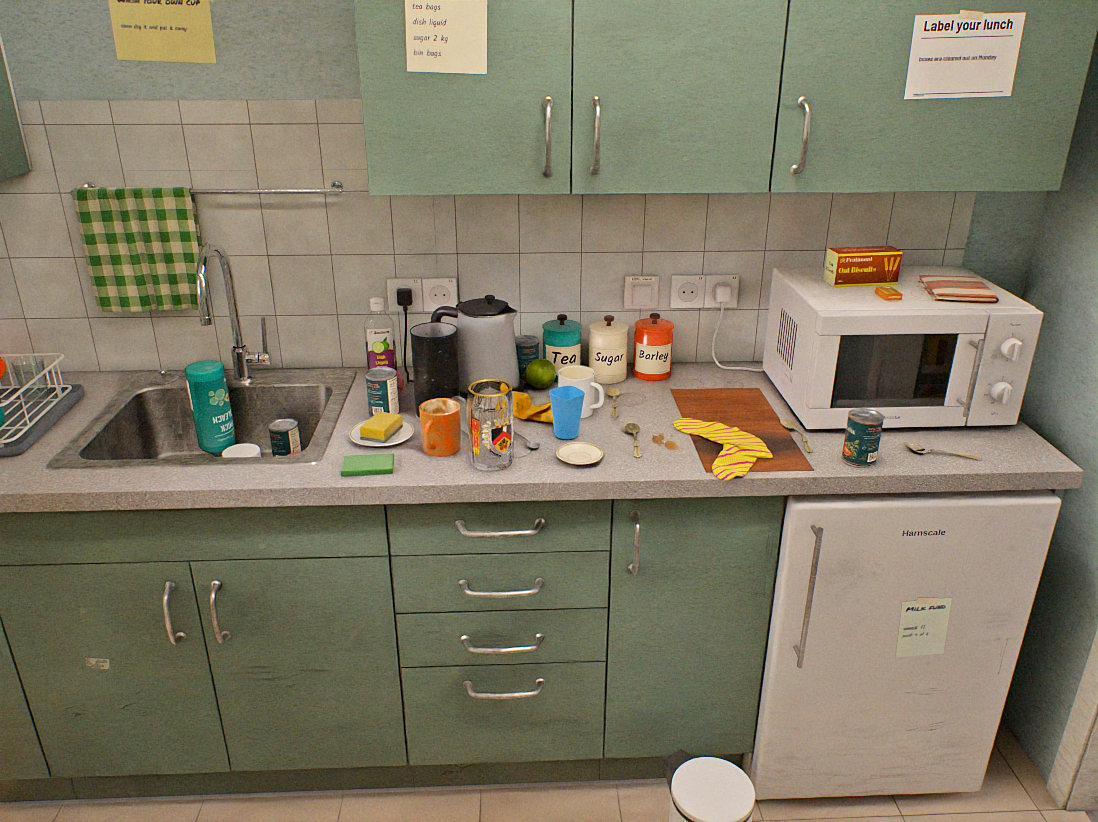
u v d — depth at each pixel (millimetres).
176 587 1788
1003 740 2294
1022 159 1759
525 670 1920
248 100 1947
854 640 1878
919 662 1912
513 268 2134
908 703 1960
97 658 1852
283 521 1736
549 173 1710
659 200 2082
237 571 1779
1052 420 2121
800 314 1891
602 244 2120
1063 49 1676
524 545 1786
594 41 1631
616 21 1619
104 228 1989
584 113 1683
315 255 2097
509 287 2153
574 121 1688
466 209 2069
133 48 1899
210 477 1697
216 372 1989
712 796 1784
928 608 1851
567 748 2021
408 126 1677
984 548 1795
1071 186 2034
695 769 1848
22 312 2121
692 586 1849
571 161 1730
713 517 1780
